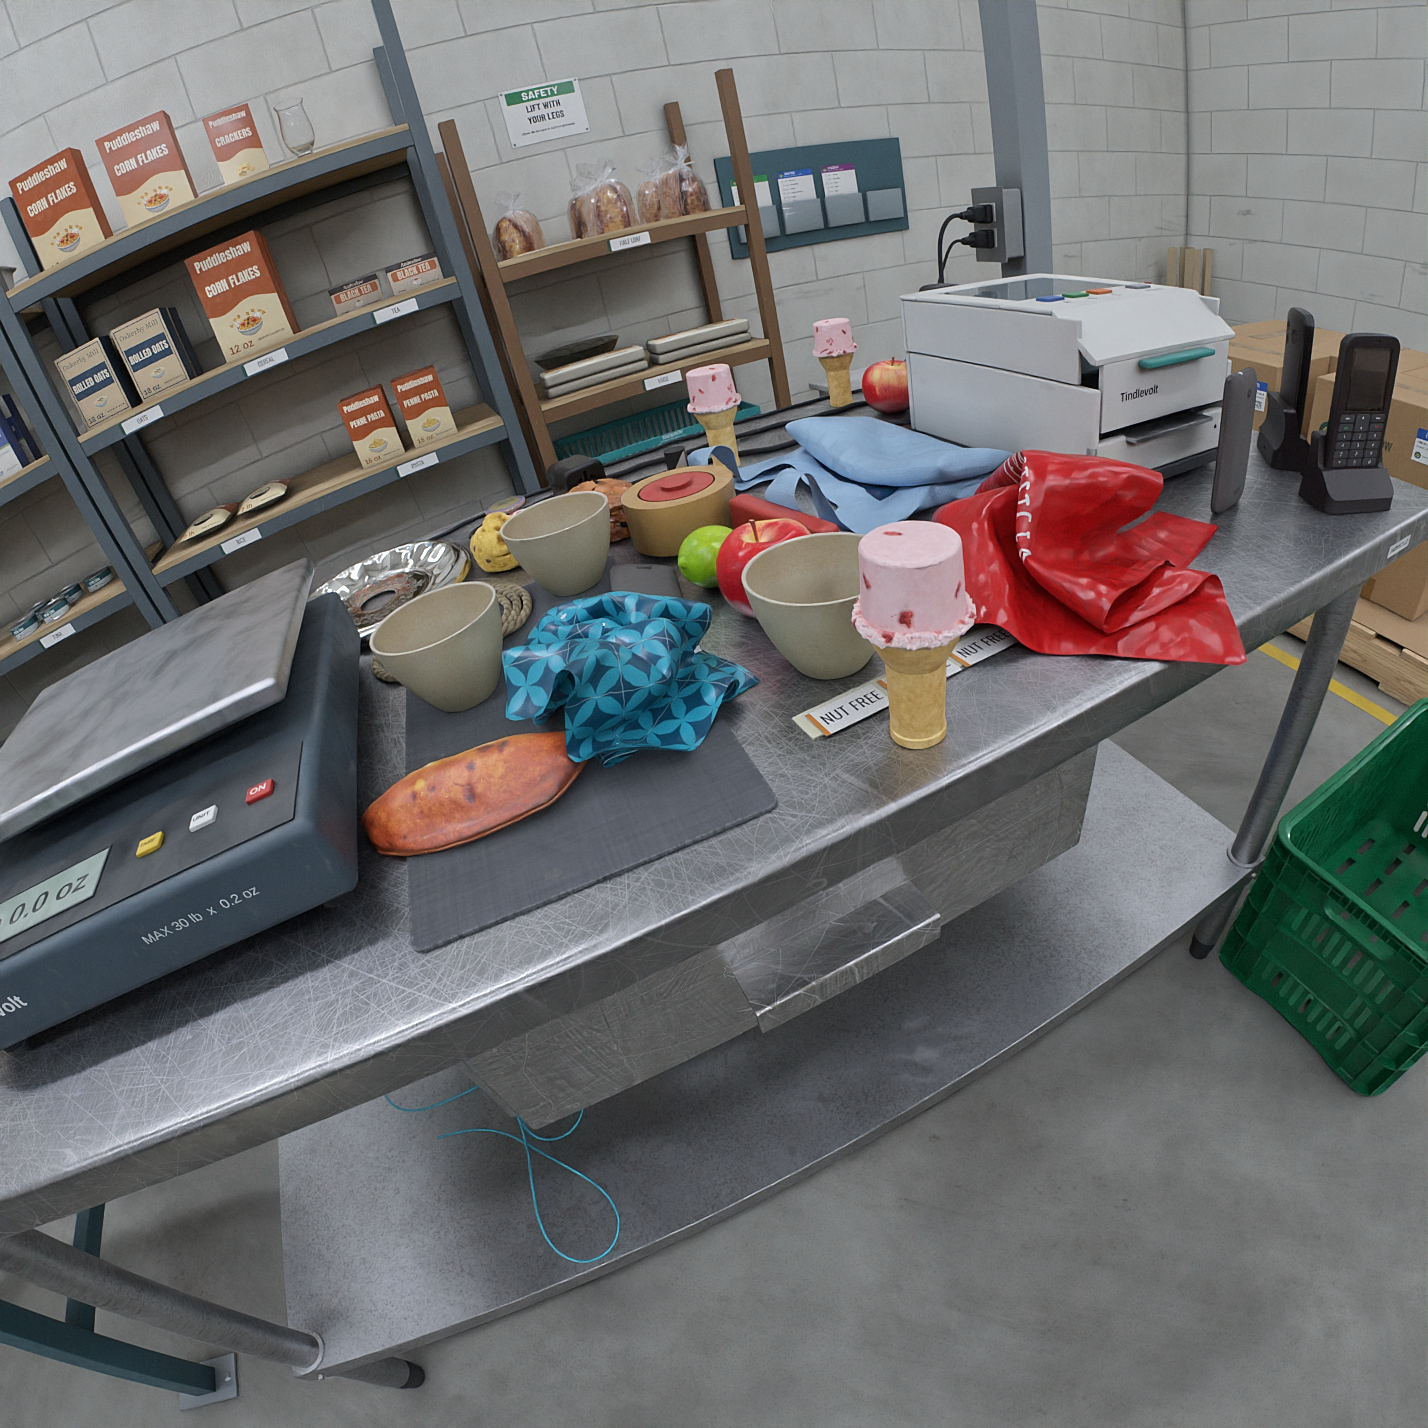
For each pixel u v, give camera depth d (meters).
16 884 0.357
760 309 1.948
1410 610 1.352
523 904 0.365
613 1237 0.701
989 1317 0.742
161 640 0.515
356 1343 0.628
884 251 2.391
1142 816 0.994
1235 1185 0.776
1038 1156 0.886
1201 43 2.163
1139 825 0.983
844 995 0.886
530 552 0.585
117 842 0.367
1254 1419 0.558
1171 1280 0.713
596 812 0.409
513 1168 0.780
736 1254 0.871
